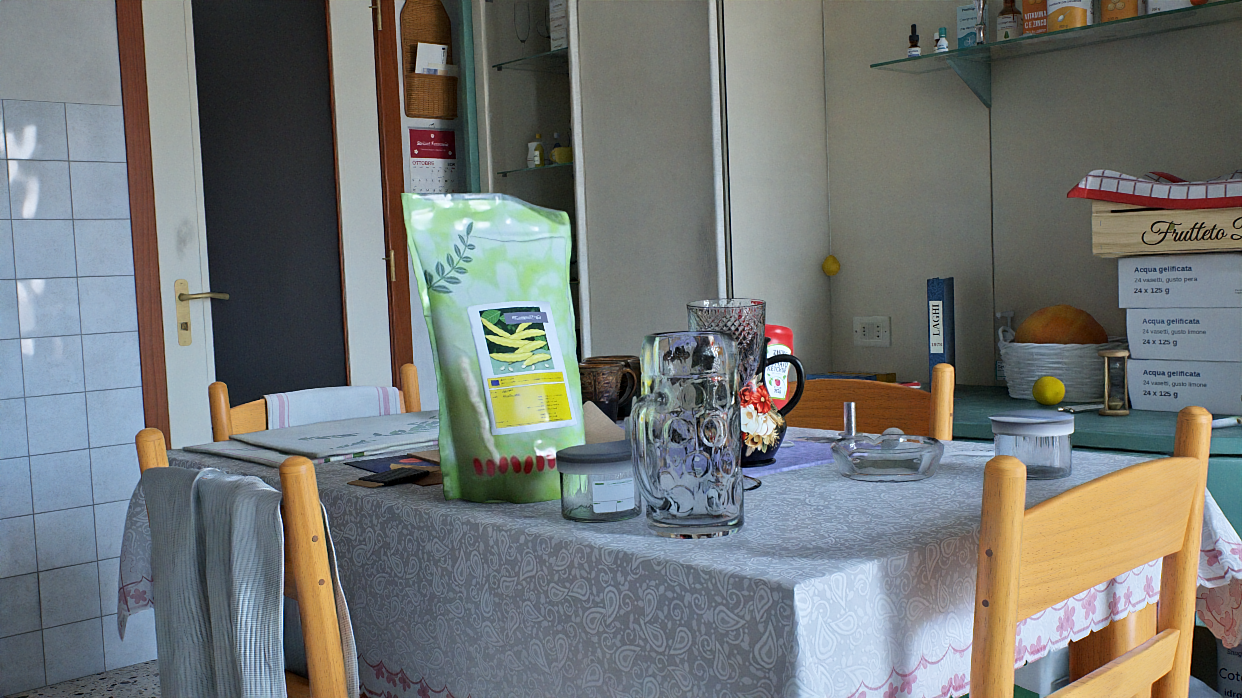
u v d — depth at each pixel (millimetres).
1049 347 2642
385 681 1369
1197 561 1201
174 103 3392
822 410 1956
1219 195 2277
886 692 998
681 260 3227
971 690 973
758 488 1336
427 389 3965
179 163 3405
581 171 3478
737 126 3124
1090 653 1384
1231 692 2479
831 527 1125
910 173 3170
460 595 1247
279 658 1102
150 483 1309
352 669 1133
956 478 1347
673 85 3199
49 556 3189
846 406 1612
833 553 1021
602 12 3377
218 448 1795
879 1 3199
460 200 1339
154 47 3351
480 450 1283
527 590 1163
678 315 3250
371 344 3826
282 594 1100
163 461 1372
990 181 3005
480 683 1233
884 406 1871
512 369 1305
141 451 1362
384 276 3852
